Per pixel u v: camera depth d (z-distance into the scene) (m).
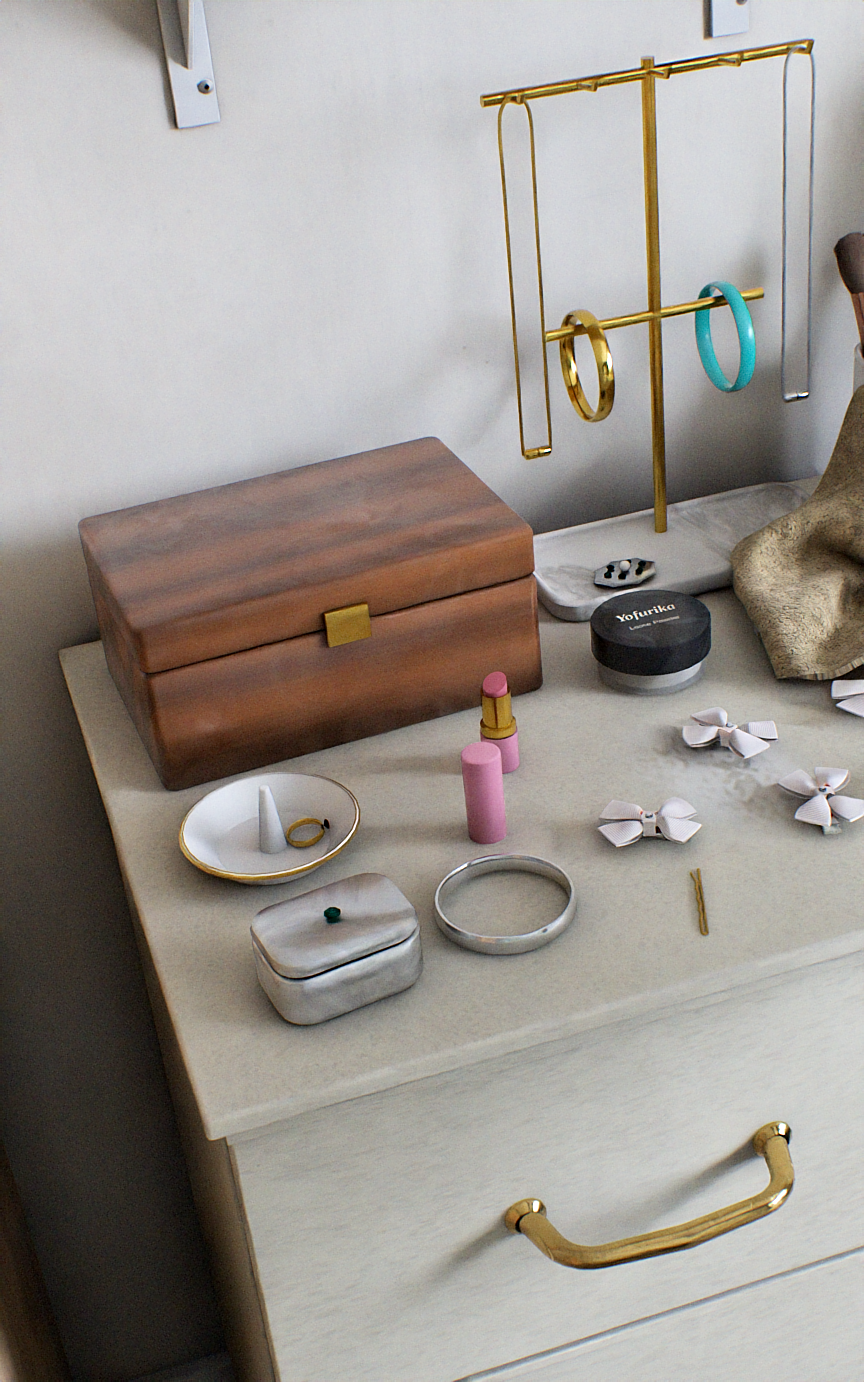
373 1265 0.855
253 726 0.978
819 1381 1.007
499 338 1.137
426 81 1.046
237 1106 0.773
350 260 1.083
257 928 0.815
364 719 1.001
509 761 0.963
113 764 1.010
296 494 1.047
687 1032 0.845
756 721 0.988
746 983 0.825
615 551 1.155
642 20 1.068
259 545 0.996
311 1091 0.778
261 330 1.087
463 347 1.132
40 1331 1.195
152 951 0.869
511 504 1.196
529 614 1.007
